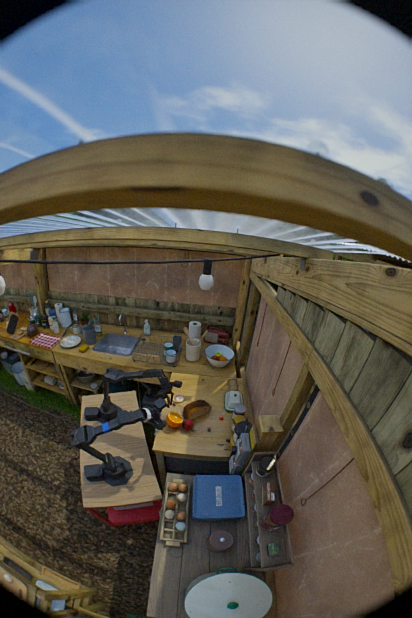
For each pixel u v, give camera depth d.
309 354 0.634
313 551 0.288
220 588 0.224
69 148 0.108
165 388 1.144
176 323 2.215
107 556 0.663
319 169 0.114
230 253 1.771
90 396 1.455
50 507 0.881
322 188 0.118
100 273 2.049
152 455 1.711
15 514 0.613
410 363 0.247
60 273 2.048
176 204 0.171
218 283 2.064
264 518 0.437
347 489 0.325
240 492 0.718
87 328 1.865
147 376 1.155
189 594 0.200
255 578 0.259
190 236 0.690
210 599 0.178
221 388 1.519
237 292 2.096
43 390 2.131
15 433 1.404
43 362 1.949
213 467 1.133
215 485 0.751
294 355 0.867
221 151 0.113
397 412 0.247
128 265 2.013
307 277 0.702
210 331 2.065
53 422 1.753
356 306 0.419
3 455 1.090
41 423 1.677
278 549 0.342
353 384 0.403
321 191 0.118
